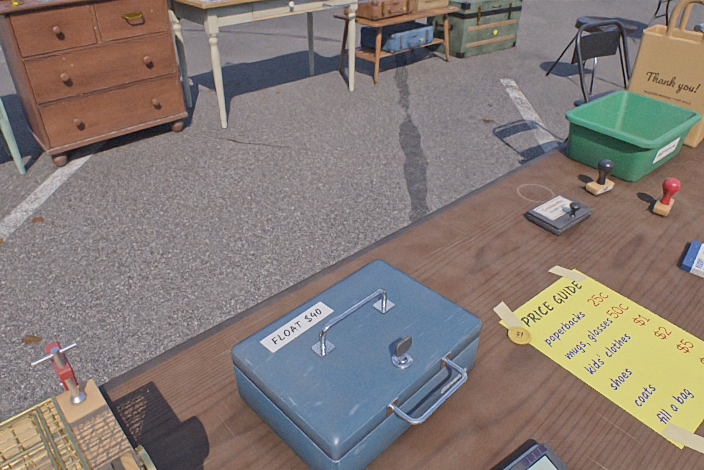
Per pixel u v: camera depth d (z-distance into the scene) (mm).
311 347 570
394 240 903
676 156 1208
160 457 553
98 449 541
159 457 553
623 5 7065
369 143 3000
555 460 534
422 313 621
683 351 688
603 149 1104
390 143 3003
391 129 3175
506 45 4834
